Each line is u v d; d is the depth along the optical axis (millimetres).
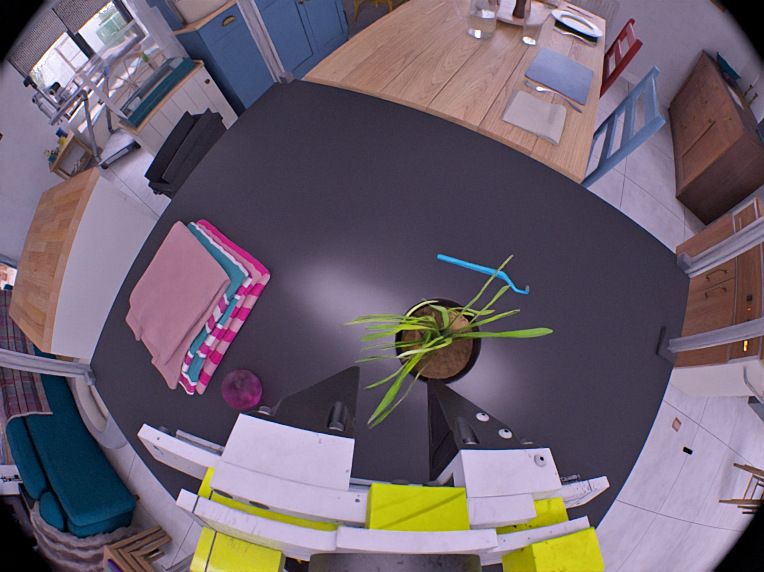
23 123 1047
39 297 512
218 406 457
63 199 623
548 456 93
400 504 64
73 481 734
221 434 442
